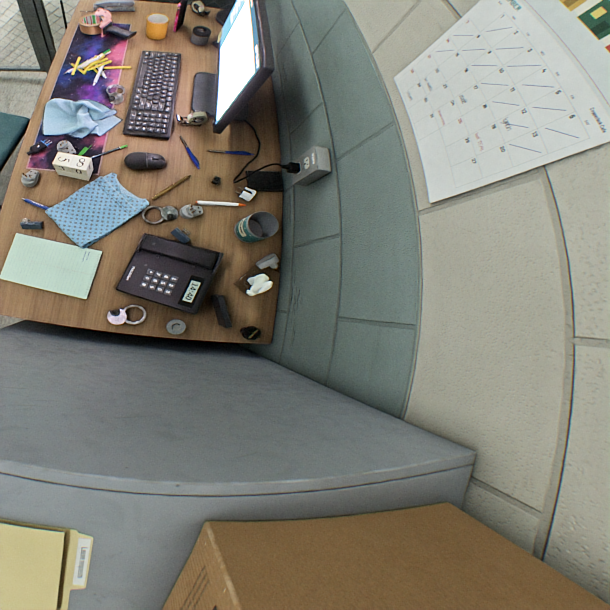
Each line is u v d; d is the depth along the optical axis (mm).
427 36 330
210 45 1077
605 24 101
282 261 801
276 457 219
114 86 1010
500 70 220
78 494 183
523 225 202
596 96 122
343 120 591
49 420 292
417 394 272
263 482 178
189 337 753
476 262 256
